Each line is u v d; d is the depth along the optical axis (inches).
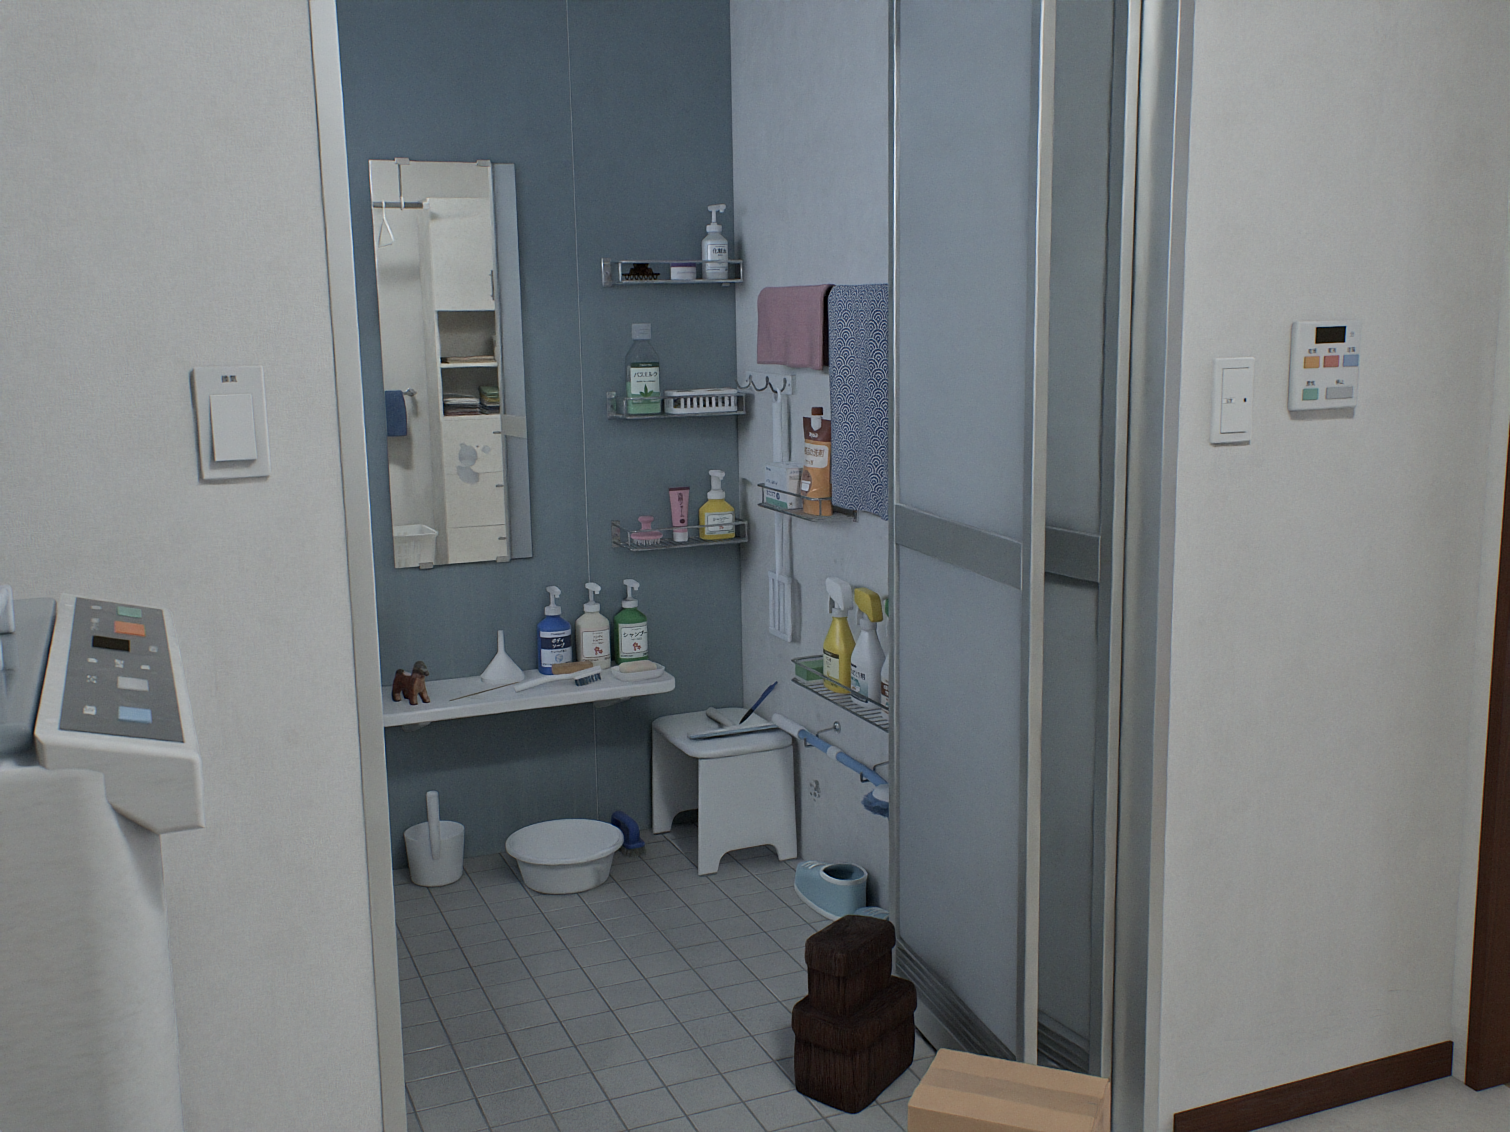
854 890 122.82
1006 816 89.48
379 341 129.57
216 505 63.07
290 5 61.22
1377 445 88.11
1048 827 93.54
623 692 132.23
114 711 42.55
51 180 58.83
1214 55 79.34
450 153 129.49
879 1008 96.56
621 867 136.99
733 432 143.98
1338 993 93.86
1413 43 84.43
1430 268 87.56
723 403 139.82
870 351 110.07
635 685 132.68
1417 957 96.14
